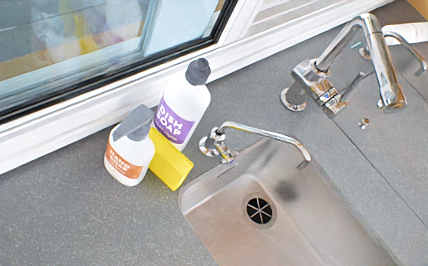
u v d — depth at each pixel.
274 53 0.961
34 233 0.598
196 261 0.652
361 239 0.817
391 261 0.784
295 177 0.890
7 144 0.569
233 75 0.884
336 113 0.797
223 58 0.795
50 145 0.630
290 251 0.917
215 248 0.866
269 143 0.870
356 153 0.881
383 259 0.795
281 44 0.917
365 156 0.886
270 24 0.866
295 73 0.827
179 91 0.606
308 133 0.867
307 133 0.866
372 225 0.797
